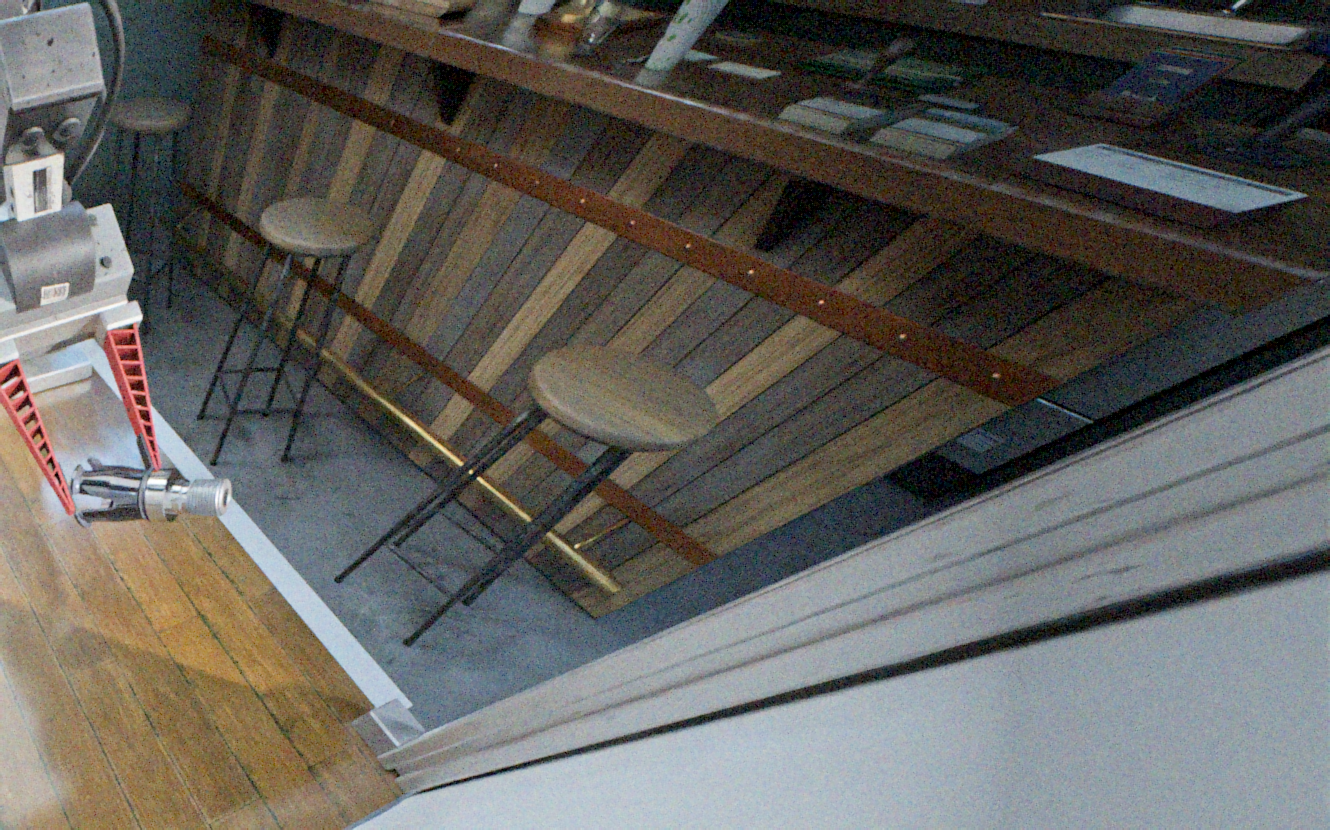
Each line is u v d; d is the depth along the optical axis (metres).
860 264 0.847
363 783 0.319
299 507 1.652
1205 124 0.744
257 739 0.334
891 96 0.777
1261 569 0.095
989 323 0.762
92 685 0.356
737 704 0.155
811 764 0.103
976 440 1.499
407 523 1.230
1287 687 0.062
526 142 1.171
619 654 0.181
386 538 1.290
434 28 1.112
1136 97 0.737
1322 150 0.687
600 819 0.132
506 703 0.227
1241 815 0.053
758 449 1.015
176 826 0.306
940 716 0.094
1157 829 0.056
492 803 0.197
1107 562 0.097
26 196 0.224
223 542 0.424
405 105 1.367
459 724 0.254
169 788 0.318
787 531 1.577
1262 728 0.059
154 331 2.214
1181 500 0.092
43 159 0.213
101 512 0.288
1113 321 0.686
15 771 0.325
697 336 1.036
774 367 0.961
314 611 0.390
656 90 0.863
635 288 1.092
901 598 0.123
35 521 0.438
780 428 0.980
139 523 0.436
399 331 1.613
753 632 0.145
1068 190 0.627
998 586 0.109
